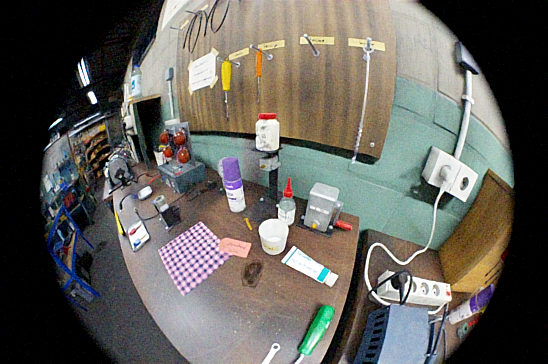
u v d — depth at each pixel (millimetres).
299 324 175
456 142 141
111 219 1265
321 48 206
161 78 530
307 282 246
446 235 236
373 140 271
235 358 115
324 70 238
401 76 162
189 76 413
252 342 145
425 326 73
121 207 364
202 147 629
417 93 160
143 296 160
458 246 167
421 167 237
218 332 151
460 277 109
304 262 267
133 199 433
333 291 225
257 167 518
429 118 171
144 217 356
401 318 111
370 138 273
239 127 442
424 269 234
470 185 122
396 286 190
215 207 428
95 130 1893
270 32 219
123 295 548
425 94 147
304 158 410
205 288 220
